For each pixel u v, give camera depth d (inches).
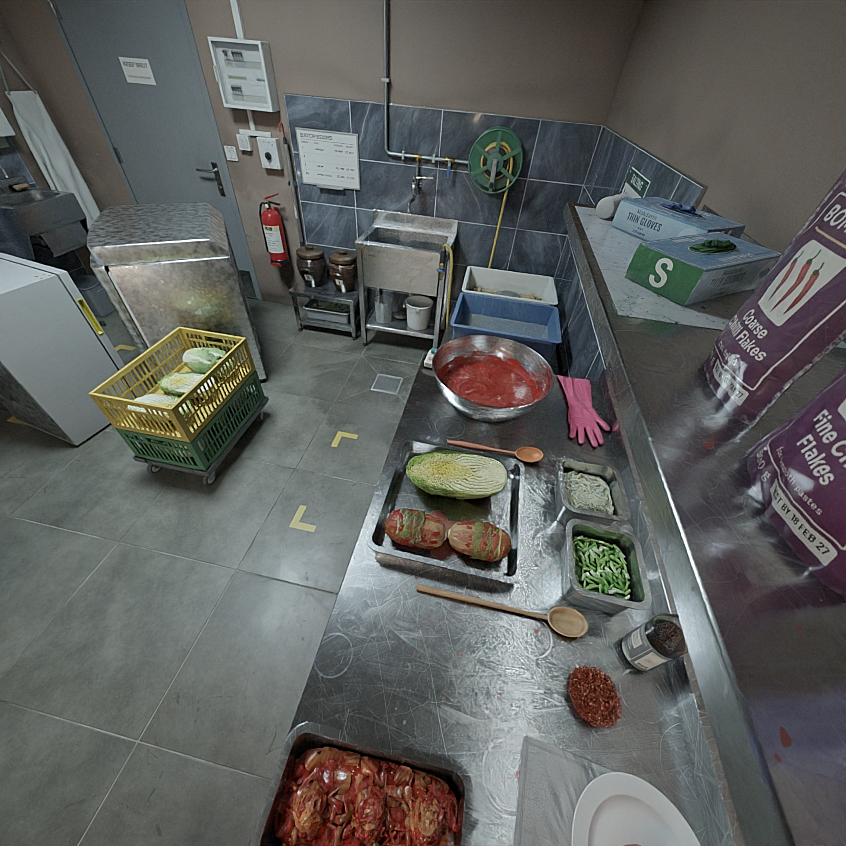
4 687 51.43
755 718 7.76
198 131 102.61
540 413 48.86
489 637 29.09
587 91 81.90
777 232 27.28
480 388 49.09
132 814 43.74
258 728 50.02
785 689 8.18
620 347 18.35
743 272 22.61
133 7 87.38
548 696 26.56
